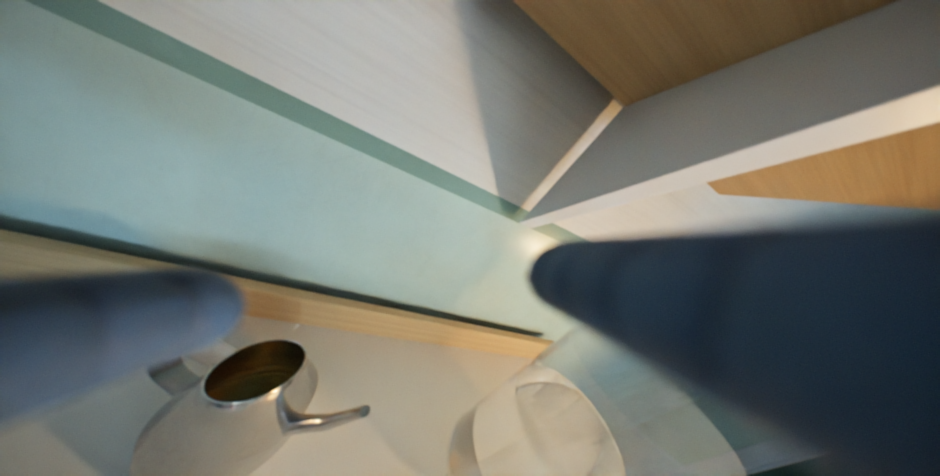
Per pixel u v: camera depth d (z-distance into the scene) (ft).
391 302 0.980
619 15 0.366
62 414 0.419
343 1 0.450
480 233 0.834
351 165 0.631
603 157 0.528
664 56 0.398
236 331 0.692
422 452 0.615
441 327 0.947
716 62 0.367
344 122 0.568
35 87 0.456
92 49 0.438
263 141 0.567
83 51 0.438
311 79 0.511
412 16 0.476
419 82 0.544
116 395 0.469
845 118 0.215
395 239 0.795
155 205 0.616
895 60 0.205
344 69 0.510
